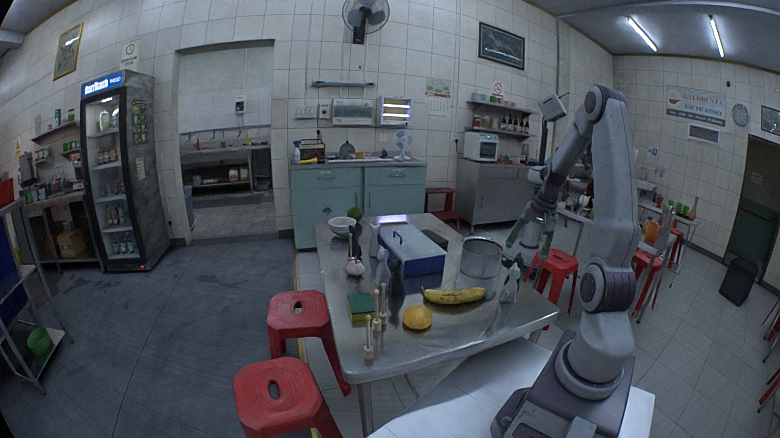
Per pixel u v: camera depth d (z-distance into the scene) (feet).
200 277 6.277
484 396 1.727
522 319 2.090
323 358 4.432
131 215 5.200
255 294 6.000
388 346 1.800
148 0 4.349
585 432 0.763
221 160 14.103
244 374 2.316
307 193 7.686
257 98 14.960
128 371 2.774
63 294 3.490
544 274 6.322
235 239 8.835
